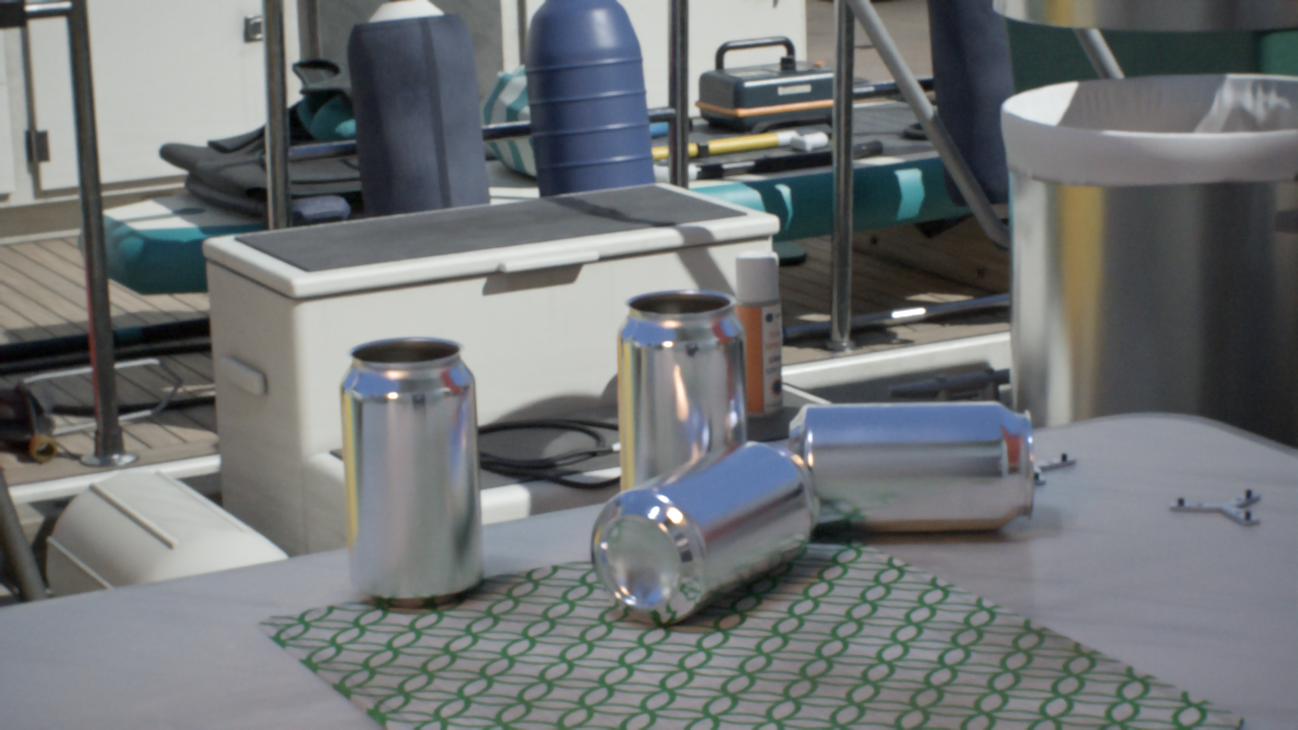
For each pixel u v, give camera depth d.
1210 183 2.945
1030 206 3.075
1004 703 1.360
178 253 4.552
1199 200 2.952
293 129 4.901
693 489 1.476
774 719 1.349
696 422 1.582
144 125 5.856
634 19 6.289
